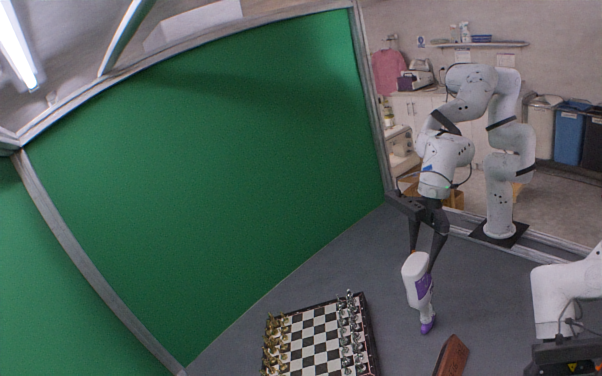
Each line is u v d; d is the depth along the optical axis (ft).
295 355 3.100
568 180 11.473
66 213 1.758
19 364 0.467
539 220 9.808
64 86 2.378
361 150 4.459
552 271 1.922
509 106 3.062
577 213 9.951
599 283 1.802
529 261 4.002
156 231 2.613
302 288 4.079
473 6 9.071
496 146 3.379
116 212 2.189
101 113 1.676
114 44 0.991
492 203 3.864
